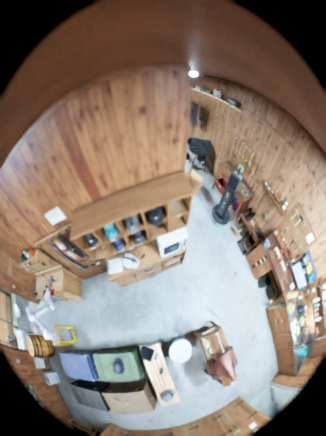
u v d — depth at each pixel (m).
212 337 1.383
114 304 2.437
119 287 2.631
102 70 0.305
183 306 2.415
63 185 0.984
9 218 0.676
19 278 1.530
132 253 2.122
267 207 2.294
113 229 1.373
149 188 1.354
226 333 2.017
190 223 3.376
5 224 0.647
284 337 1.186
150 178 1.413
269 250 1.938
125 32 0.058
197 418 0.859
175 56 0.287
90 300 2.436
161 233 1.755
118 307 2.409
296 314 1.131
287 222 1.732
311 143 0.685
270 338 1.643
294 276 1.508
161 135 1.077
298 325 0.973
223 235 3.164
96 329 2.110
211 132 3.592
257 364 1.385
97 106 0.670
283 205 1.723
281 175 1.672
